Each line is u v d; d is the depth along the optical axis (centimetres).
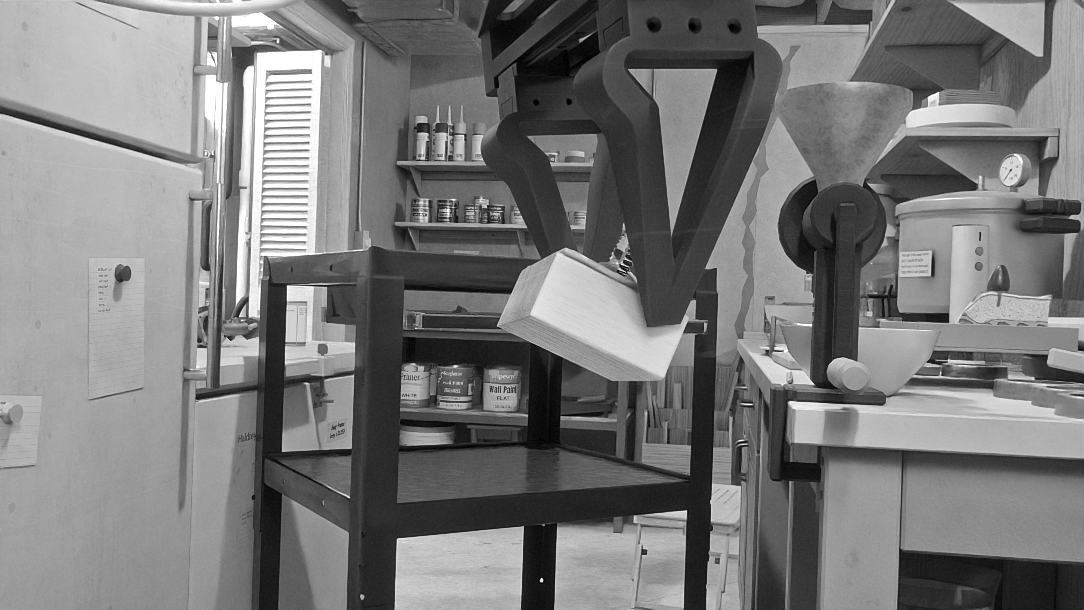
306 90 425.7
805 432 86.6
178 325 167.2
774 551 207.6
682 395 497.4
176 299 166.3
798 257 100.6
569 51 36.2
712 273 182.8
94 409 145.3
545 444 228.9
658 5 26.3
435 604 331.4
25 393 130.6
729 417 458.2
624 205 28.0
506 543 420.5
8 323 127.1
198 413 182.7
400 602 332.3
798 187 100.8
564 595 346.9
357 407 151.7
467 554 399.6
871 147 91.9
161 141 160.2
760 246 493.0
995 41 250.0
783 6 492.7
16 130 127.3
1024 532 85.3
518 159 33.9
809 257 100.5
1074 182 196.6
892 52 268.0
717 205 28.0
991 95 215.2
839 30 493.0
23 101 128.4
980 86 271.0
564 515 167.4
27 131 129.3
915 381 129.9
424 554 397.2
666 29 26.3
